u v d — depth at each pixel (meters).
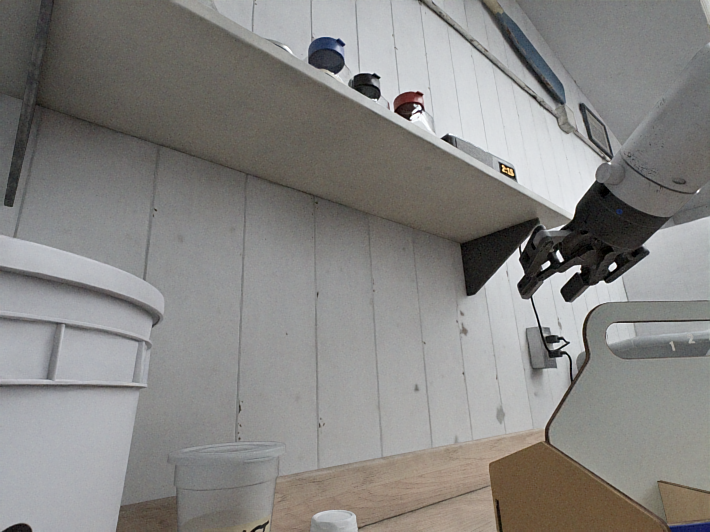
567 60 2.197
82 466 0.218
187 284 0.581
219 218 0.640
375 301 0.818
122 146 0.571
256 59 0.457
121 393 0.254
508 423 1.011
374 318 0.805
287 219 0.727
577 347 1.397
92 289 0.227
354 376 0.734
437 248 1.006
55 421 0.204
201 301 0.587
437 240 1.015
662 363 0.284
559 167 1.754
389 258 0.879
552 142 1.779
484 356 1.018
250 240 0.666
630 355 1.172
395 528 0.624
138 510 0.453
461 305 1.010
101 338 0.234
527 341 1.180
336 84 0.514
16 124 0.495
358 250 0.824
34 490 0.192
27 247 0.194
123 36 0.421
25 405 0.192
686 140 0.331
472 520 0.645
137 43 0.430
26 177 0.490
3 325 0.188
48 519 0.198
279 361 0.644
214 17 0.415
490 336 1.060
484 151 0.950
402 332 0.846
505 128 1.478
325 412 0.675
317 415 0.666
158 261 0.563
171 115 0.541
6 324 0.189
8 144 0.485
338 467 0.638
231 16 0.763
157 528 0.460
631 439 0.264
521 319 1.191
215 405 0.563
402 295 0.876
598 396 0.270
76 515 0.213
